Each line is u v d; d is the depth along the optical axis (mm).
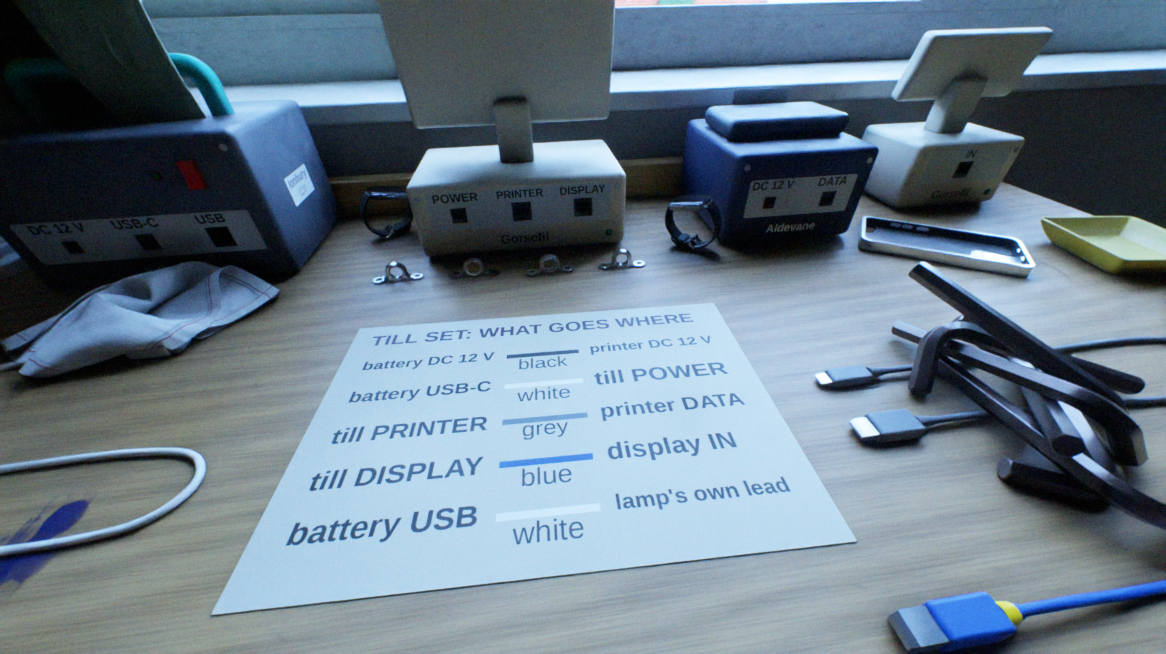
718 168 397
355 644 161
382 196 407
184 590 177
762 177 370
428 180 364
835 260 386
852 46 617
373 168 512
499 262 394
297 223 381
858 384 264
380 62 554
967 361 251
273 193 350
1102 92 576
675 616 167
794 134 392
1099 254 358
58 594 177
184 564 186
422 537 193
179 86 325
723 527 194
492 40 339
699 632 162
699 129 435
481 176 370
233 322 327
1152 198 698
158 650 161
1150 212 716
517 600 172
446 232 382
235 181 325
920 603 169
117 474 222
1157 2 636
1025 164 628
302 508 205
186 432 243
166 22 503
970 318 244
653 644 160
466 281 369
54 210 321
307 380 275
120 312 290
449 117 381
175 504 205
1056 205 474
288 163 377
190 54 524
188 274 342
